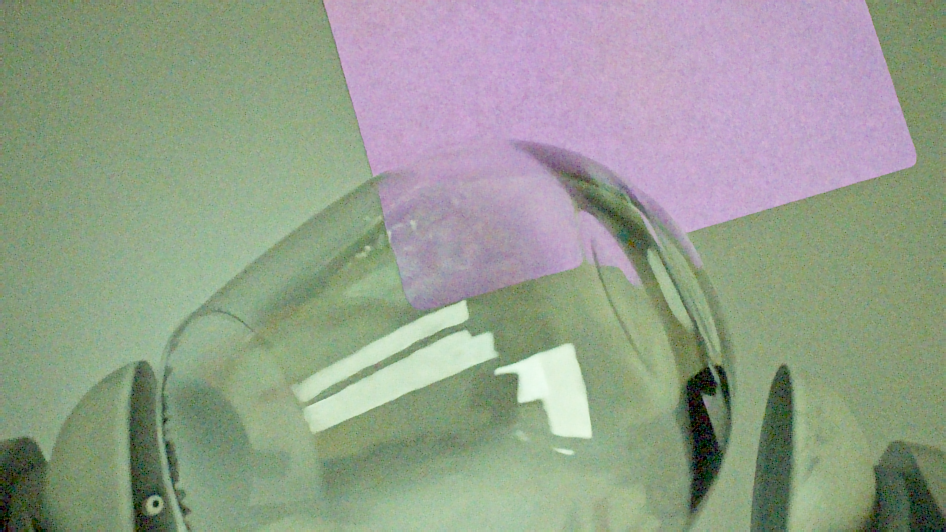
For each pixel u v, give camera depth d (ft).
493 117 0.577
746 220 0.652
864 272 0.689
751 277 0.644
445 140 0.560
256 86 0.525
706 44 0.660
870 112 0.714
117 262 0.477
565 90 0.603
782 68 0.685
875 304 0.687
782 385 0.320
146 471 0.329
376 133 0.542
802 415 0.245
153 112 0.499
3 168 0.463
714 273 0.632
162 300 0.482
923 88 0.755
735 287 0.637
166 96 0.504
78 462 0.231
